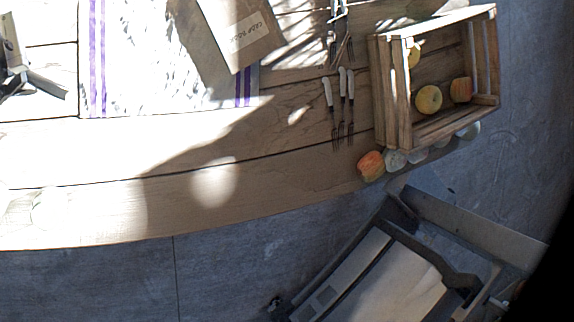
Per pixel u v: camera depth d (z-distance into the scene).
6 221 0.995
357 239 1.599
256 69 1.020
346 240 1.727
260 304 1.707
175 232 0.992
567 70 1.773
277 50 1.025
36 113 1.015
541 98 1.763
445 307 0.943
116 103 1.015
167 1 1.032
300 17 1.030
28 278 1.725
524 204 1.707
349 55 1.023
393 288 1.171
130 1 1.033
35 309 1.711
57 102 1.017
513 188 1.721
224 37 1.009
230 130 1.011
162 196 1.000
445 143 0.927
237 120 1.013
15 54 0.673
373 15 1.030
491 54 0.881
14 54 0.674
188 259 1.731
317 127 1.010
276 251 1.729
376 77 0.981
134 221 0.995
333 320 1.297
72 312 1.710
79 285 1.723
